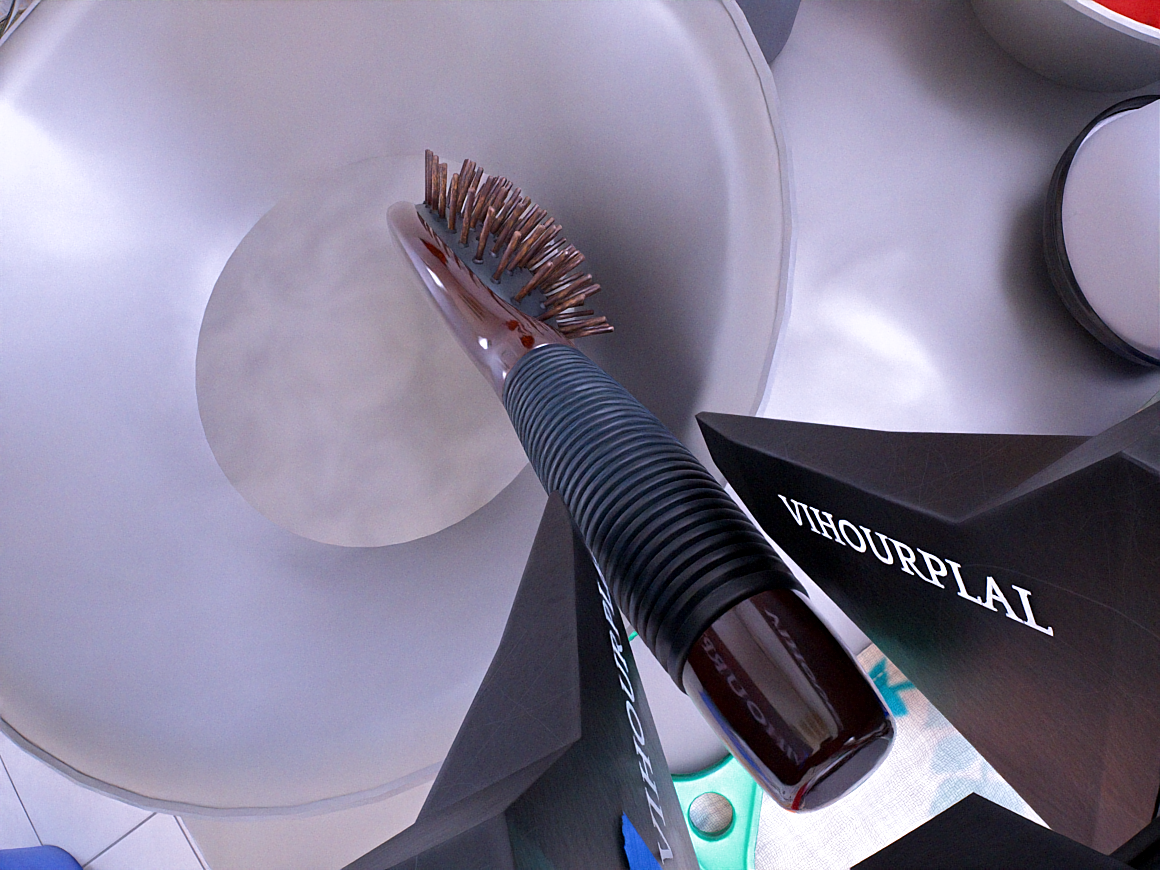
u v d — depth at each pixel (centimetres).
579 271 24.8
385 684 16.6
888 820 20.8
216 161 25.9
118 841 103.9
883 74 25.9
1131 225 18.1
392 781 14.0
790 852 21.1
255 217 27.7
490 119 25.1
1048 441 6.3
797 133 25.8
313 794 14.3
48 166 22.2
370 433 25.3
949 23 25.9
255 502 25.4
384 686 16.5
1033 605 5.5
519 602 8.4
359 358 26.0
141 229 25.1
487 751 6.1
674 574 10.1
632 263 21.3
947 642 7.2
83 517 21.2
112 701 16.5
